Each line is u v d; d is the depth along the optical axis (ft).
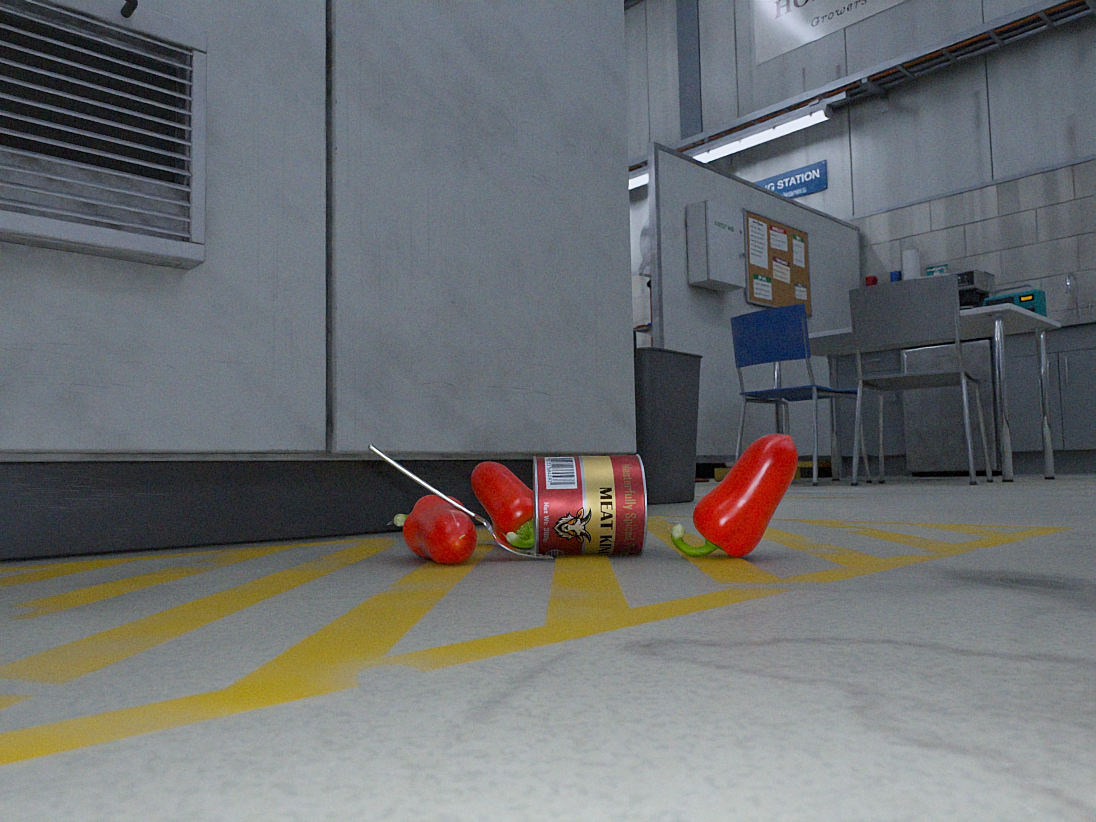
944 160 19.101
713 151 22.384
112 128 2.784
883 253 20.093
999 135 18.246
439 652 1.148
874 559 2.184
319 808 0.624
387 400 3.568
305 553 2.732
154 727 0.837
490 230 4.044
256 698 0.927
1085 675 0.967
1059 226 17.322
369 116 3.599
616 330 4.651
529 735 0.787
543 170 4.328
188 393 2.983
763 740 0.759
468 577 2.006
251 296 3.172
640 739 0.769
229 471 3.213
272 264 3.240
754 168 22.877
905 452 17.643
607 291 4.619
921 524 3.443
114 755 0.754
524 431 4.113
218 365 3.065
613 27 4.810
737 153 23.307
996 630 1.238
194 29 2.934
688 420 6.430
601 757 0.723
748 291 16.626
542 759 0.721
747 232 16.770
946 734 0.765
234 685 0.987
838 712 0.841
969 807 0.601
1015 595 1.563
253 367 3.159
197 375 3.009
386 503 3.696
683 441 6.375
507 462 4.211
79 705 0.926
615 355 4.631
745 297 16.675
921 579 1.809
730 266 15.440
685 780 0.665
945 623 1.301
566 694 0.930
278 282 3.253
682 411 6.367
